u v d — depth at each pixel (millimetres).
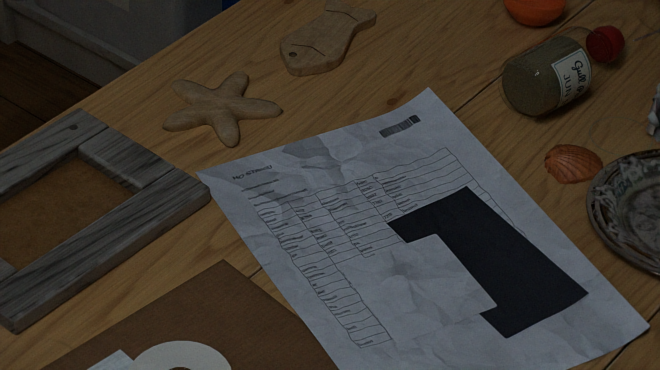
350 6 1324
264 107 1211
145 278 1069
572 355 1024
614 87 1262
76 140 1160
